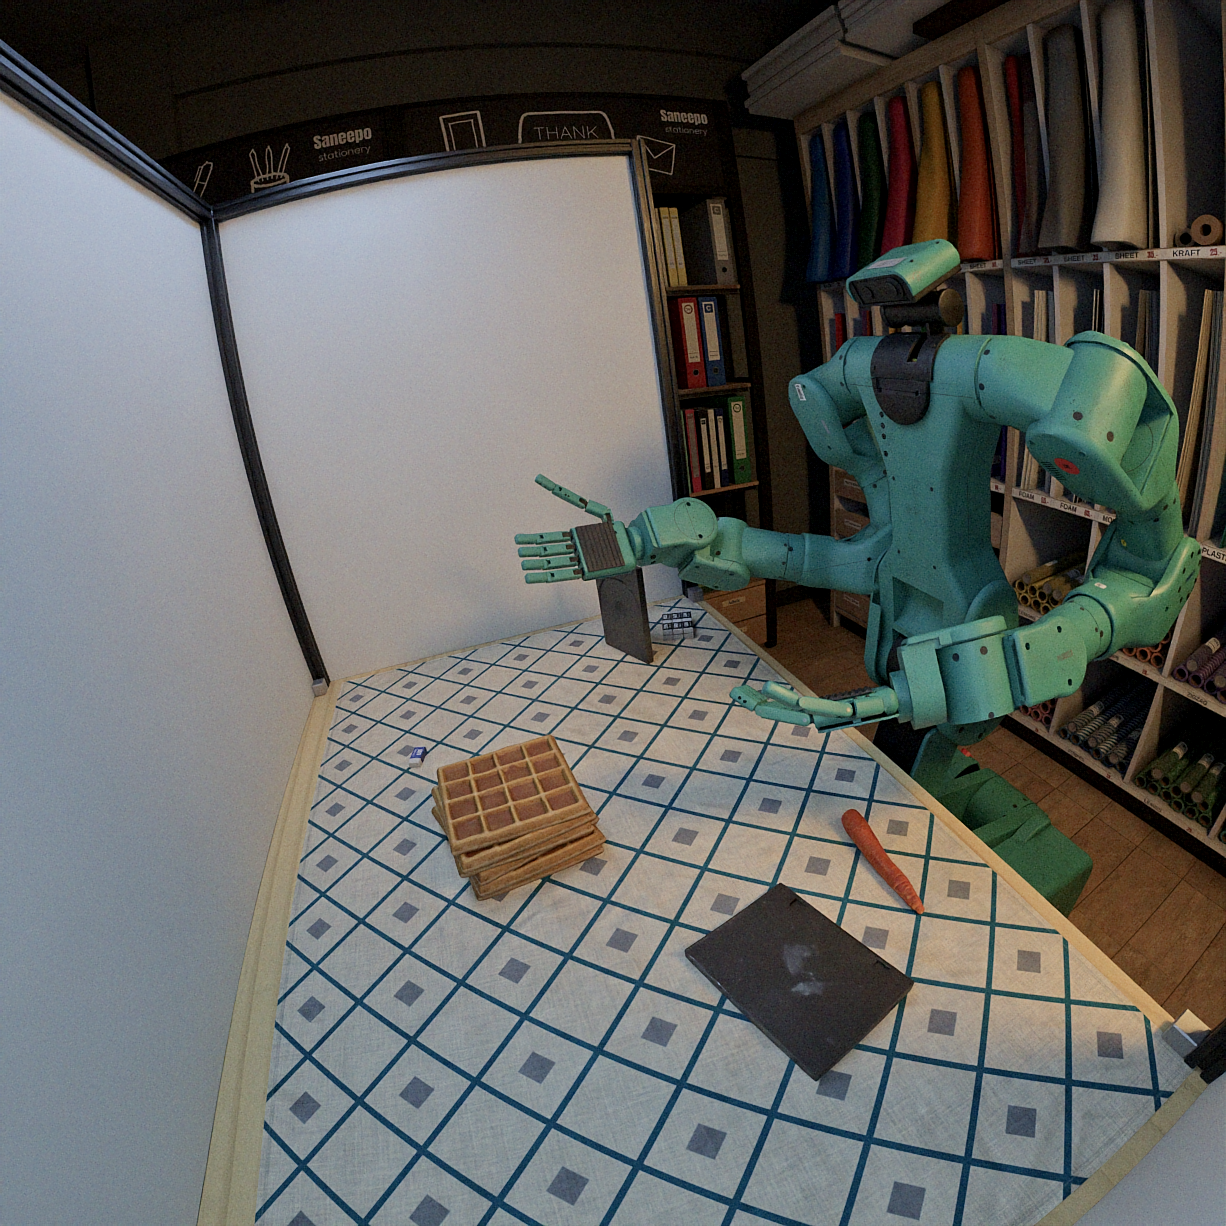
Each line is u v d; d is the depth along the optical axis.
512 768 0.720
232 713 0.731
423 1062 0.432
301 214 0.834
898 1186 0.280
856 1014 0.420
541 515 1.213
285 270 0.868
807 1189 0.296
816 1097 0.367
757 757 0.810
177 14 1.037
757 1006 0.449
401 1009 0.488
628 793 0.779
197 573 0.706
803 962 0.484
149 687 0.525
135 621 0.521
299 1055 0.427
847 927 0.526
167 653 0.582
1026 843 0.928
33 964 0.246
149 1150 0.261
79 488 0.437
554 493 0.860
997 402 0.500
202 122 1.300
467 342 1.036
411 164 0.844
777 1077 0.392
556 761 0.725
